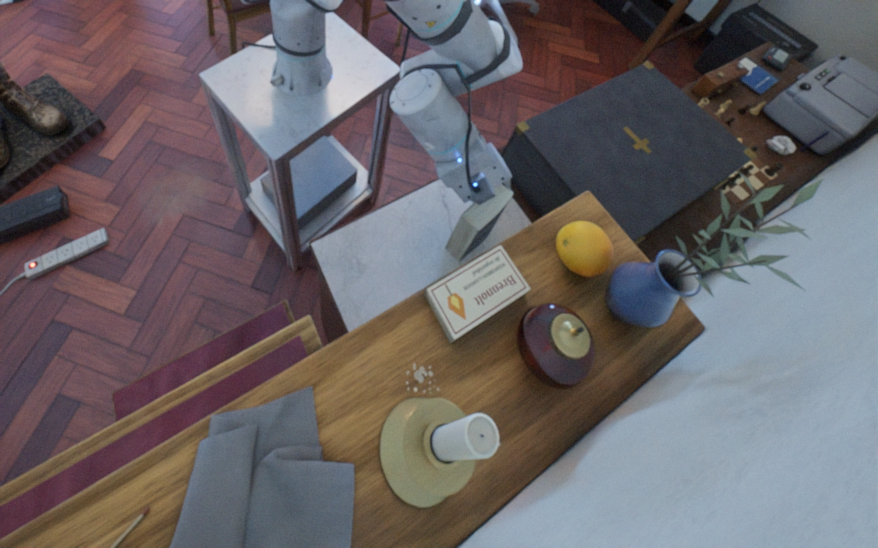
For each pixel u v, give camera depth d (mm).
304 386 496
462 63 818
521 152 1042
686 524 236
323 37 1110
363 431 475
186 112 2091
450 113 778
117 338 1501
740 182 1357
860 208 634
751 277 681
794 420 259
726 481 247
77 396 1395
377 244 989
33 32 2331
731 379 373
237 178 1581
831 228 637
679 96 1120
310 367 508
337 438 470
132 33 2381
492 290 556
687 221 1085
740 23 2241
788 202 1261
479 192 821
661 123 1060
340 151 1857
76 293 1576
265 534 416
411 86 791
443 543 426
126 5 2512
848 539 166
